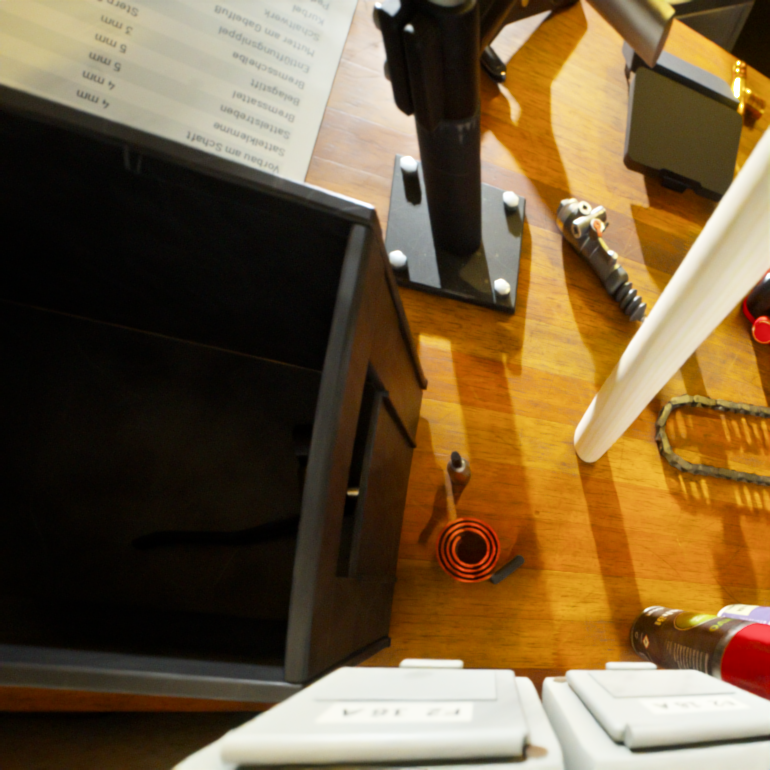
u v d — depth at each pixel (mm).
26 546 189
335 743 70
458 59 146
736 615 323
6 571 187
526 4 240
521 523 289
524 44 258
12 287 167
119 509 203
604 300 296
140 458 204
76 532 197
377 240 130
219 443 217
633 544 320
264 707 241
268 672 136
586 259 279
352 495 231
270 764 69
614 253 269
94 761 192
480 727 86
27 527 189
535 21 259
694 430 331
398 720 84
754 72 326
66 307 181
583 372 295
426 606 272
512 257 263
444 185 201
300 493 219
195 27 195
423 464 263
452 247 244
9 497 185
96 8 179
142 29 187
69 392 190
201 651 147
